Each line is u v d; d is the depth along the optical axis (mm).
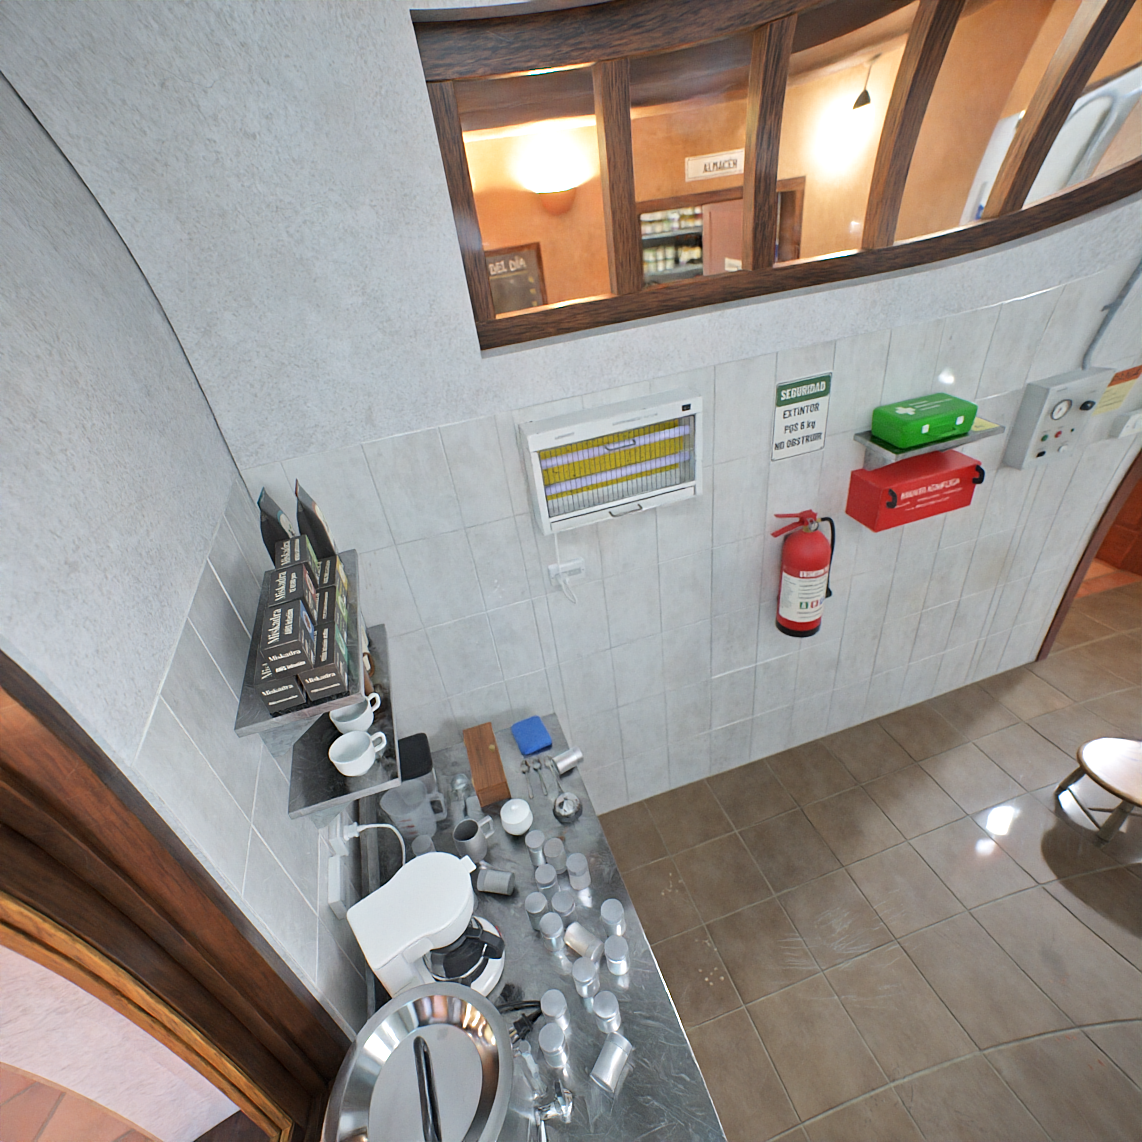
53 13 1147
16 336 824
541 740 1919
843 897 2328
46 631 680
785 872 2436
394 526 1737
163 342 1272
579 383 1681
